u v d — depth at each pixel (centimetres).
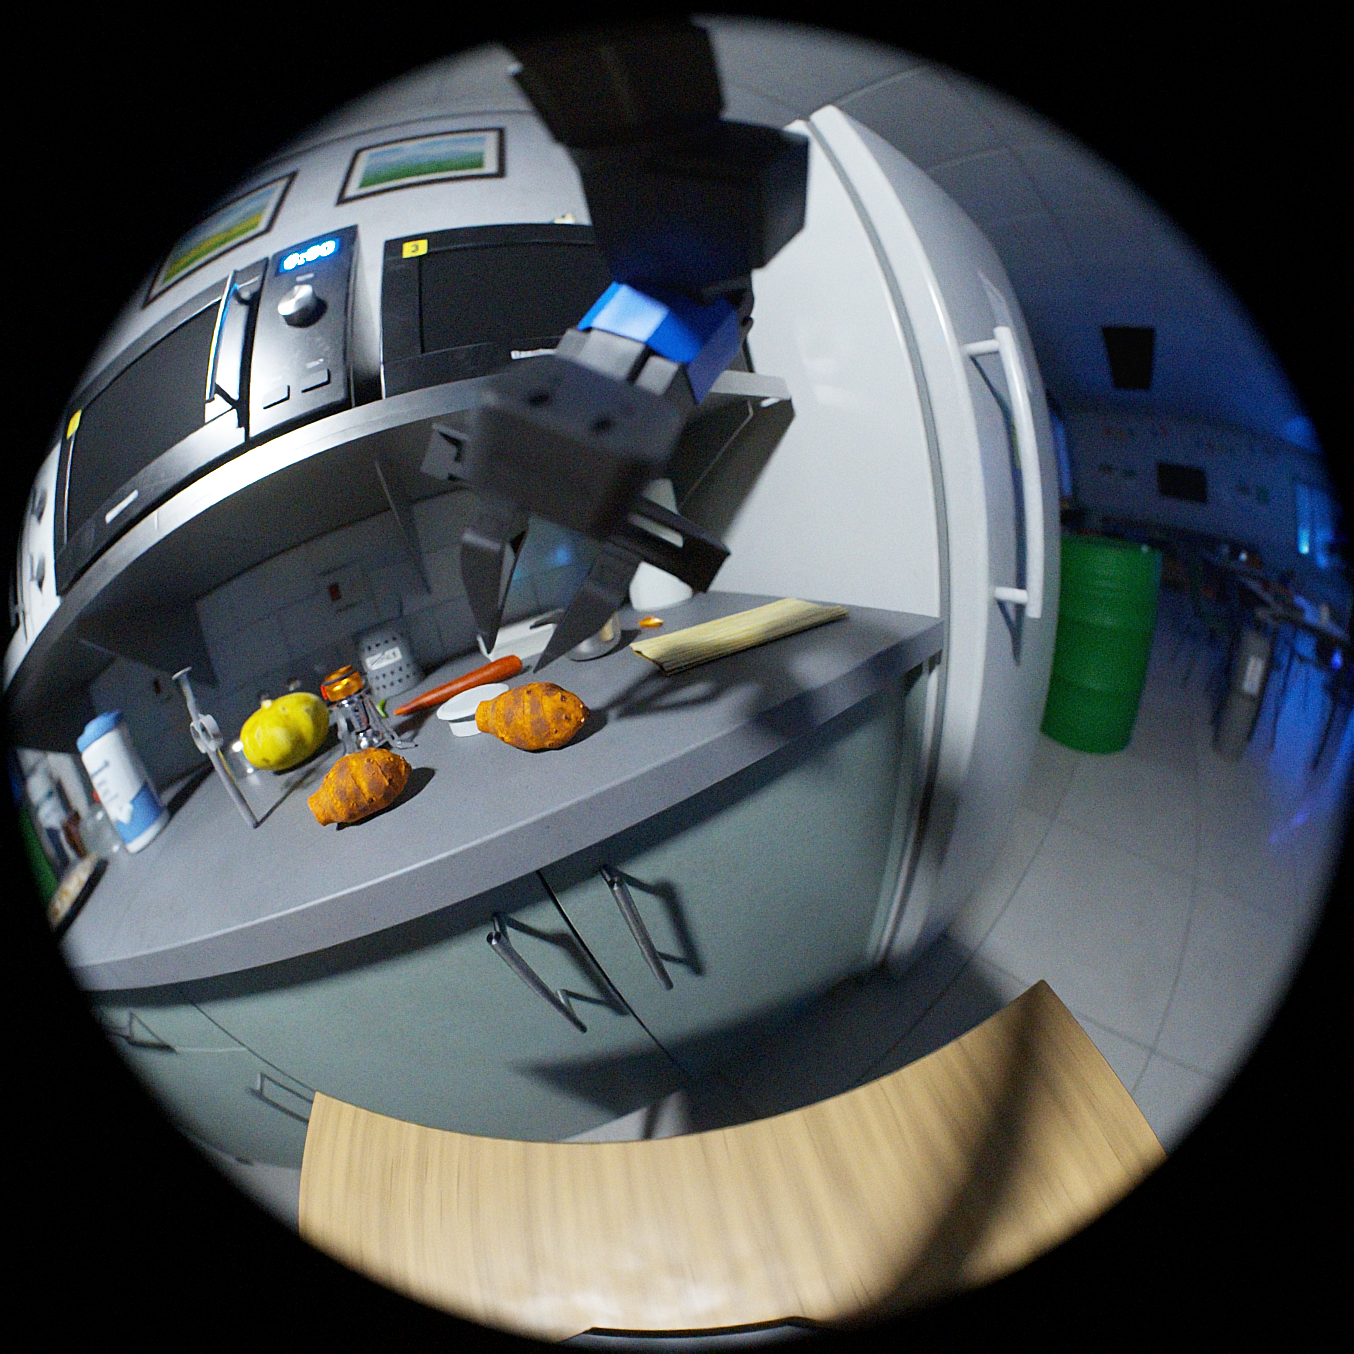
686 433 62.2
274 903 13.9
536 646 57.2
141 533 11.5
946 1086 10.0
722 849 35.4
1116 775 101.4
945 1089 9.9
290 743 30.5
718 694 32.3
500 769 26.8
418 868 18.0
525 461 7.6
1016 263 90.8
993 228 68.8
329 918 15.2
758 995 49.5
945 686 46.8
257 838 20.2
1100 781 103.3
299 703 32.6
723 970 42.0
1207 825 55.1
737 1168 8.9
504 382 6.9
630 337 11.5
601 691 37.6
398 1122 9.3
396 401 24.6
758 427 56.1
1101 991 42.3
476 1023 26.0
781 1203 6.6
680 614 62.9
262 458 18.9
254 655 47.1
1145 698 132.3
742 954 43.0
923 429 35.5
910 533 42.9
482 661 60.2
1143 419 244.4
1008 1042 10.5
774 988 51.4
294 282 12.3
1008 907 79.5
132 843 13.9
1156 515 297.4
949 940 78.5
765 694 30.7
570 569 77.1
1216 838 48.2
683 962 37.5
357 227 12.7
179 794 30.1
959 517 36.5
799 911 46.7
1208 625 100.8
